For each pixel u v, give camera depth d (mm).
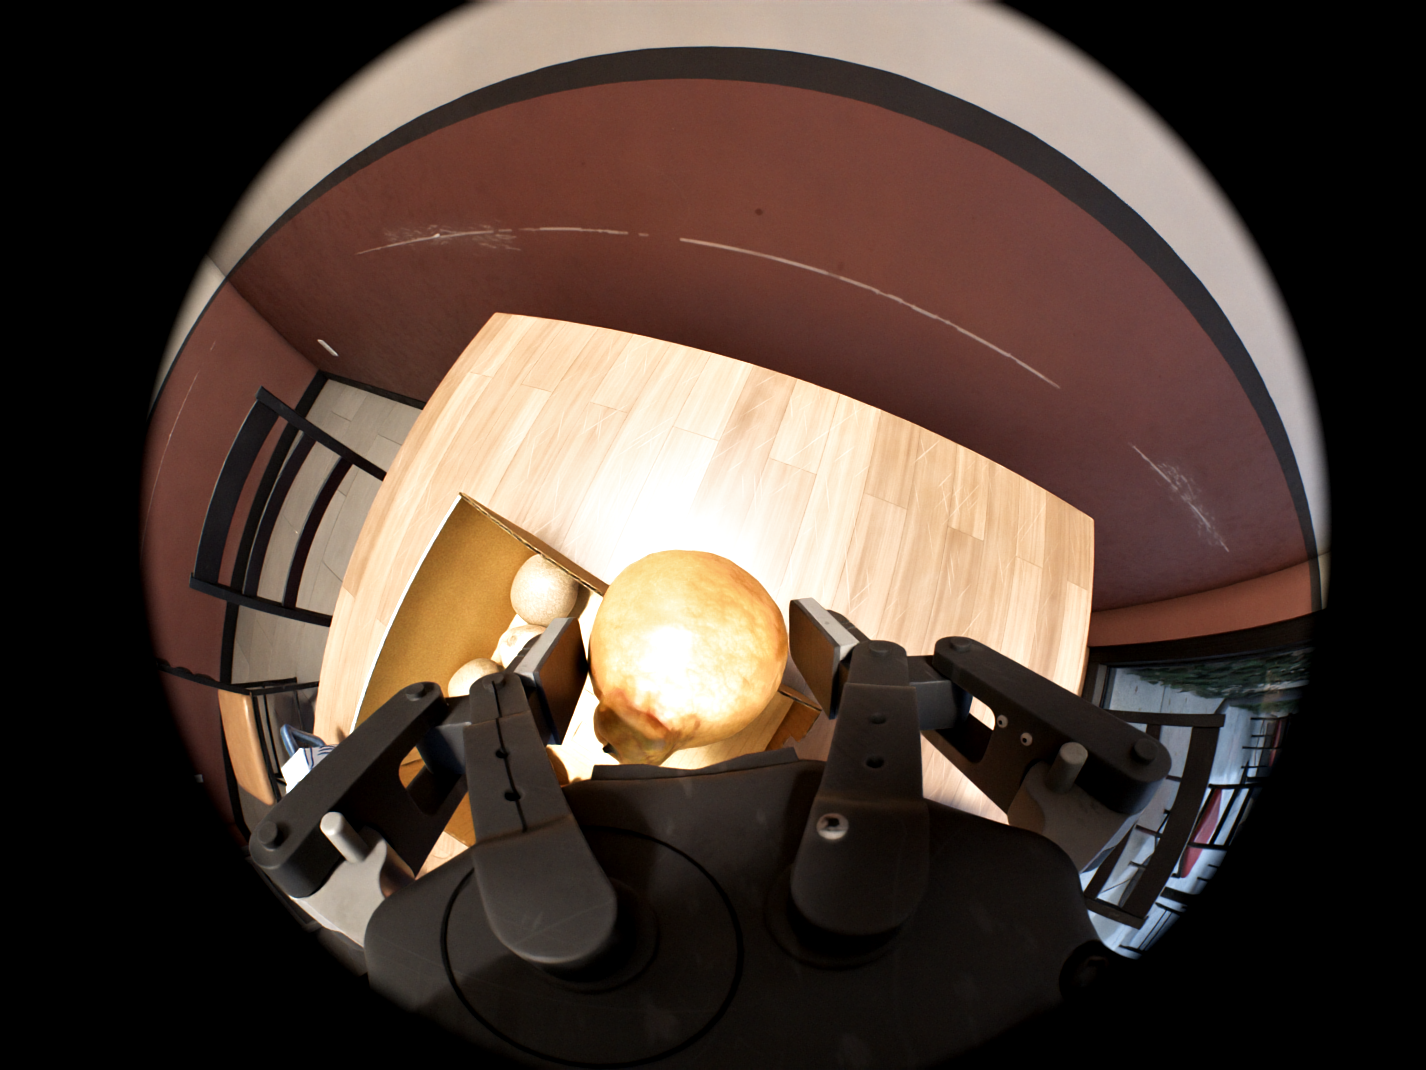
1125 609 600
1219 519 227
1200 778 152
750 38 90
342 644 228
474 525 192
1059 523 301
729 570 118
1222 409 137
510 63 93
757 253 285
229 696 328
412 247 322
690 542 278
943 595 275
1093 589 606
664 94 143
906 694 51
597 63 111
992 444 398
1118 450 284
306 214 185
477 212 270
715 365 325
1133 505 336
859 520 289
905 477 303
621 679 94
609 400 310
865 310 306
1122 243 113
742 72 120
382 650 147
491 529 206
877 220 213
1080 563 290
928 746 239
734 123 164
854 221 222
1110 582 543
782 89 129
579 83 129
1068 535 298
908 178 168
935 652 72
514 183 233
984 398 339
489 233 304
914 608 271
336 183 156
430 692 57
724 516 285
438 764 52
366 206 222
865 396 423
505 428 299
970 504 299
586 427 302
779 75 118
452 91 103
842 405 320
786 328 367
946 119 111
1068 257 156
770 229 255
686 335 428
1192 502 251
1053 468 375
